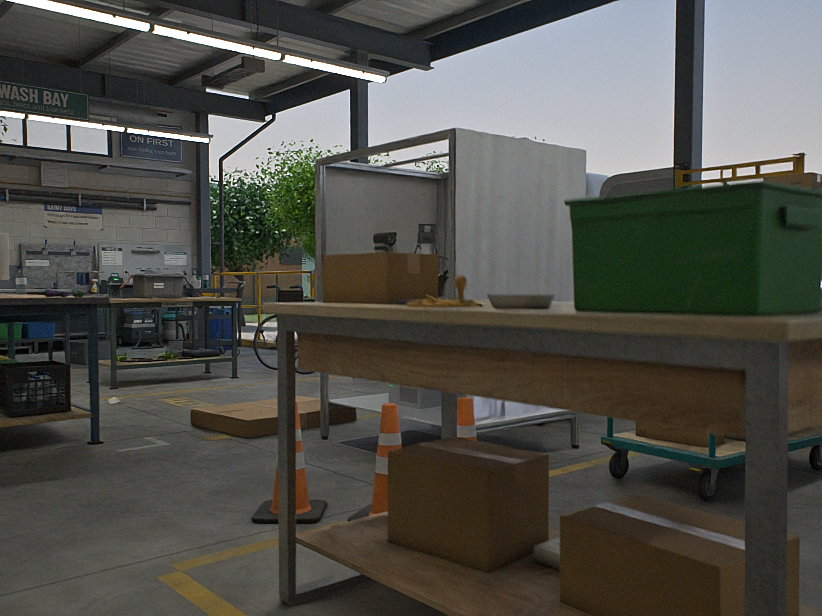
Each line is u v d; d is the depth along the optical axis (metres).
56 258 11.202
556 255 4.183
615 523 1.729
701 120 6.030
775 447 1.164
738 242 1.267
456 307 1.783
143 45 10.555
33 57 11.042
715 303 1.302
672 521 1.744
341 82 11.509
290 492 2.244
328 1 8.901
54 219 11.193
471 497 1.995
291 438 2.241
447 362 1.743
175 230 12.365
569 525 1.763
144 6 9.086
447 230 5.237
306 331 2.138
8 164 10.793
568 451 4.316
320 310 2.020
